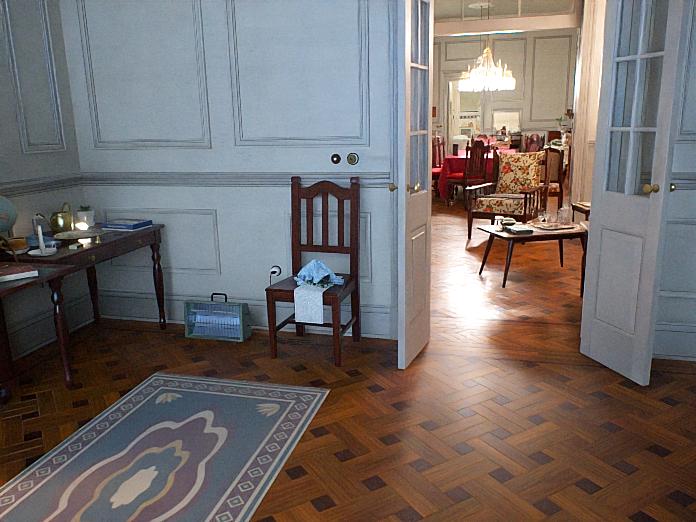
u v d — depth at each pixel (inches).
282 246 151.80
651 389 118.42
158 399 118.36
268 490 88.79
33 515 83.86
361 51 134.87
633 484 88.22
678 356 132.38
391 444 100.59
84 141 159.46
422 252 135.28
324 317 152.63
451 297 182.05
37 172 146.75
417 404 114.43
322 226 143.47
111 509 84.79
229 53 142.94
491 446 99.33
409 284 127.82
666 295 130.25
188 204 155.89
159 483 90.67
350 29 134.78
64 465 96.06
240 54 142.75
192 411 113.11
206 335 149.49
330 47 136.88
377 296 148.36
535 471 92.01
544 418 108.04
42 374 132.27
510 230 193.35
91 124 157.16
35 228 146.03
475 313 166.71
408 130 119.25
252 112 145.41
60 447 101.48
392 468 93.66
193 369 133.10
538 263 221.50
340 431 105.15
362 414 111.03
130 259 164.55
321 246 144.18
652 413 108.96
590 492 86.58
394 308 146.23
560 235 190.82
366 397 117.79
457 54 629.03
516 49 613.22
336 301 128.60
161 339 152.12
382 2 131.64
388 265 145.71
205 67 145.56
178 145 152.24
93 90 154.81
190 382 125.80
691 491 86.29
